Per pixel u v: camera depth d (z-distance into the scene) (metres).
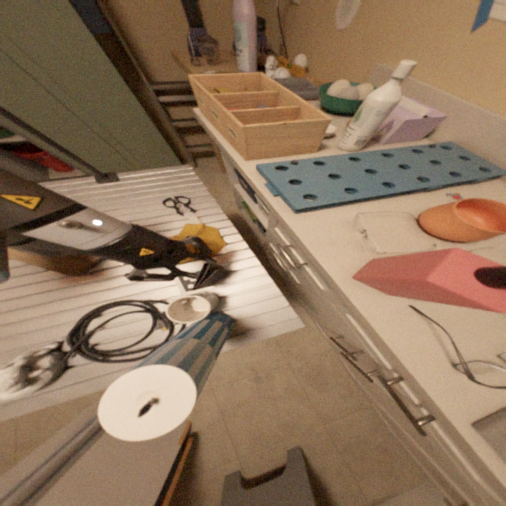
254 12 0.478
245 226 1.316
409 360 0.214
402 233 0.310
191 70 0.642
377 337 0.239
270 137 0.334
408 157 0.386
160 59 0.926
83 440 0.137
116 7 0.734
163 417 0.122
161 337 0.307
